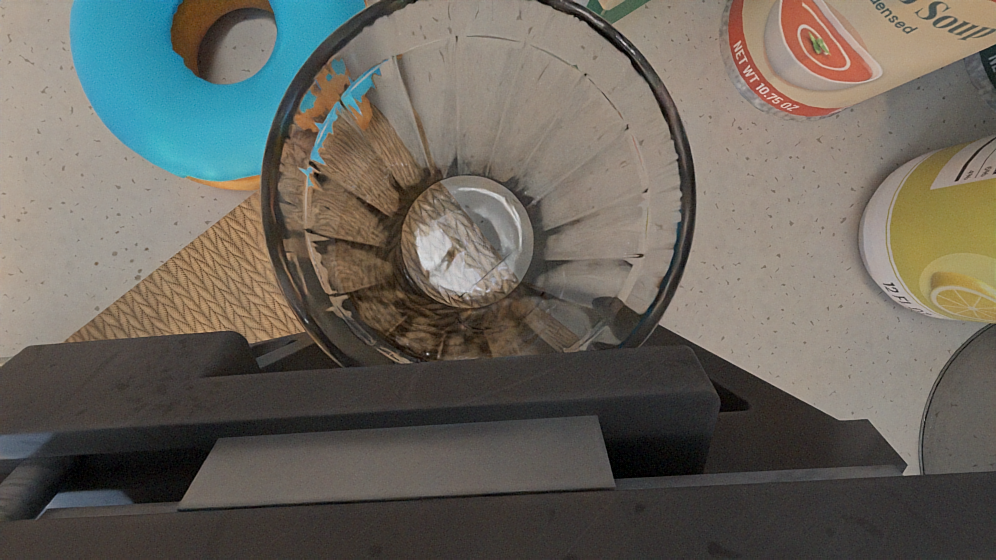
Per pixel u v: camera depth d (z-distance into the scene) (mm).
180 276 173
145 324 173
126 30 142
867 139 193
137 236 177
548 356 52
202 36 167
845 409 194
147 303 173
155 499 56
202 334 62
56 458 54
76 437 50
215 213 178
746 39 173
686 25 187
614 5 165
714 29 188
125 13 142
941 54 134
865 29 135
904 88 193
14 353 175
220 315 174
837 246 193
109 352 61
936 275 159
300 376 53
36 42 173
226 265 174
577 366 50
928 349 196
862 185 193
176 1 151
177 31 156
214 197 178
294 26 142
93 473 57
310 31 141
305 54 141
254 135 140
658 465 52
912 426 196
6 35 173
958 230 148
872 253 180
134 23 143
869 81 153
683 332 190
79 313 176
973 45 129
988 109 196
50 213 175
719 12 188
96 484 56
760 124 190
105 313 172
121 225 176
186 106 139
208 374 56
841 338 194
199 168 144
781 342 192
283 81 141
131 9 143
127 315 173
